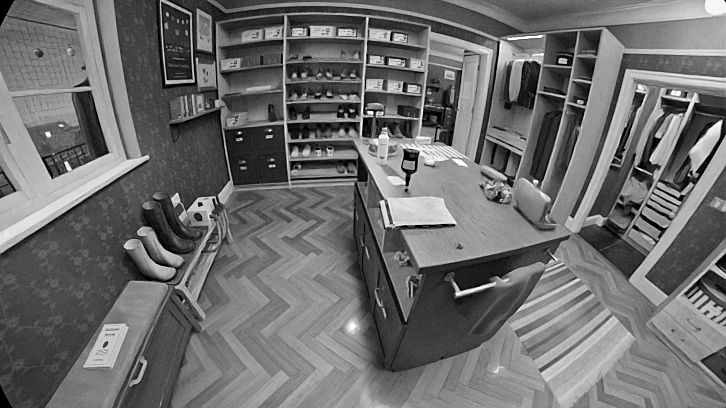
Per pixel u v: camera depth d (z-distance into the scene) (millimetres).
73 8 370
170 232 1111
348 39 2053
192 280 1235
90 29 485
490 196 839
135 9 635
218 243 1500
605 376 729
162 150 1202
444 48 5724
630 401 552
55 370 293
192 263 1104
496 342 1118
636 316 1028
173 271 962
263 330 1144
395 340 769
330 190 2809
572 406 652
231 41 1953
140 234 909
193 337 977
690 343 574
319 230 2084
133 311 614
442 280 590
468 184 967
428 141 1556
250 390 807
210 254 1497
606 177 1971
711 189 681
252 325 1158
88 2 421
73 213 500
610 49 1171
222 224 1553
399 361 894
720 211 622
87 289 527
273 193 2663
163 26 901
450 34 2417
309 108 2613
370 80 2327
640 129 1615
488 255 555
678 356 635
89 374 336
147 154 1036
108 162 796
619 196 2149
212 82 1846
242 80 2251
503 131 2990
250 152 2450
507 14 2199
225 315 1176
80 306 472
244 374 876
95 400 287
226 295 1315
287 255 1755
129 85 771
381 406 825
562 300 1332
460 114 3611
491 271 633
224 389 772
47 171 427
